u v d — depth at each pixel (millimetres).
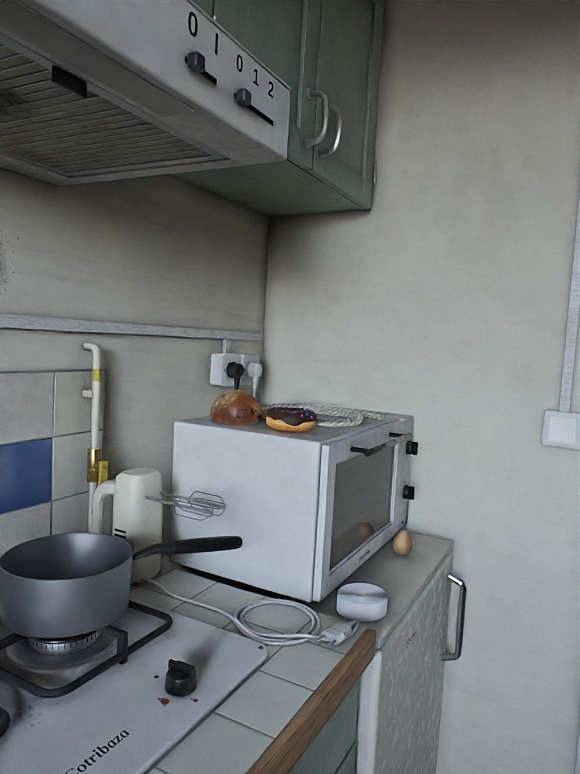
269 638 818
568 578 1298
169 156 804
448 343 1401
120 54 506
